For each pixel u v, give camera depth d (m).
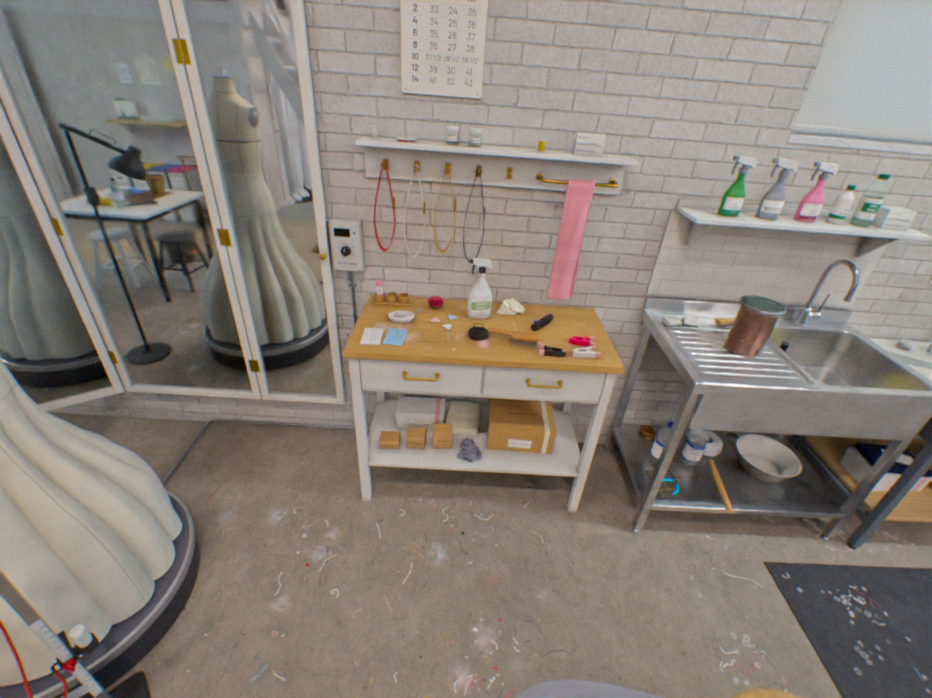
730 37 1.551
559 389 1.765
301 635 1.615
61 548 1.275
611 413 2.469
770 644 1.694
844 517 2.015
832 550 2.071
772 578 1.930
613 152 1.755
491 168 1.773
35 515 1.244
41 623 1.106
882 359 1.879
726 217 1.745
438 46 1.567
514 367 1.688
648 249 1.965
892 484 2.104
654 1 1.500
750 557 2.012
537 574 1.878
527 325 1.920
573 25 1.538
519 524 2.084
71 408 2.488
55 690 1.298
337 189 1.841
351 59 1.598
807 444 2.418
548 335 1.856
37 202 1.805
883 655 1.678
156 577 1.566
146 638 1.502
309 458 2.345
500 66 1.605
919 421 1.685
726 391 1.609
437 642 1.626
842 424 1.696
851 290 1.790
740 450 2.272
